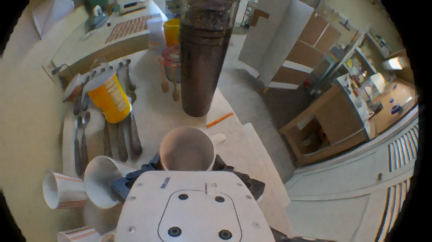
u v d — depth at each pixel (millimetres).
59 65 265
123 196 83
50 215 91
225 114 323
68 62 305
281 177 1087
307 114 906
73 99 259
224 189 87
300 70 1155
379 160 183
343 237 115
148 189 79
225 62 1762
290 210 567
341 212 230
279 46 1028
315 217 347
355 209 167
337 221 209
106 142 230
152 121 290
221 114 322
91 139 244
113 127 268
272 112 1442
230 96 1460
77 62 315
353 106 460
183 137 225
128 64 353
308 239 91
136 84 336
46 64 183
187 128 195
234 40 2186
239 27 2640
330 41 705
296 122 1052
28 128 110
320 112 777
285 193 259
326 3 764
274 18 880
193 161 252
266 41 1156
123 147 234
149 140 269
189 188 85
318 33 669
